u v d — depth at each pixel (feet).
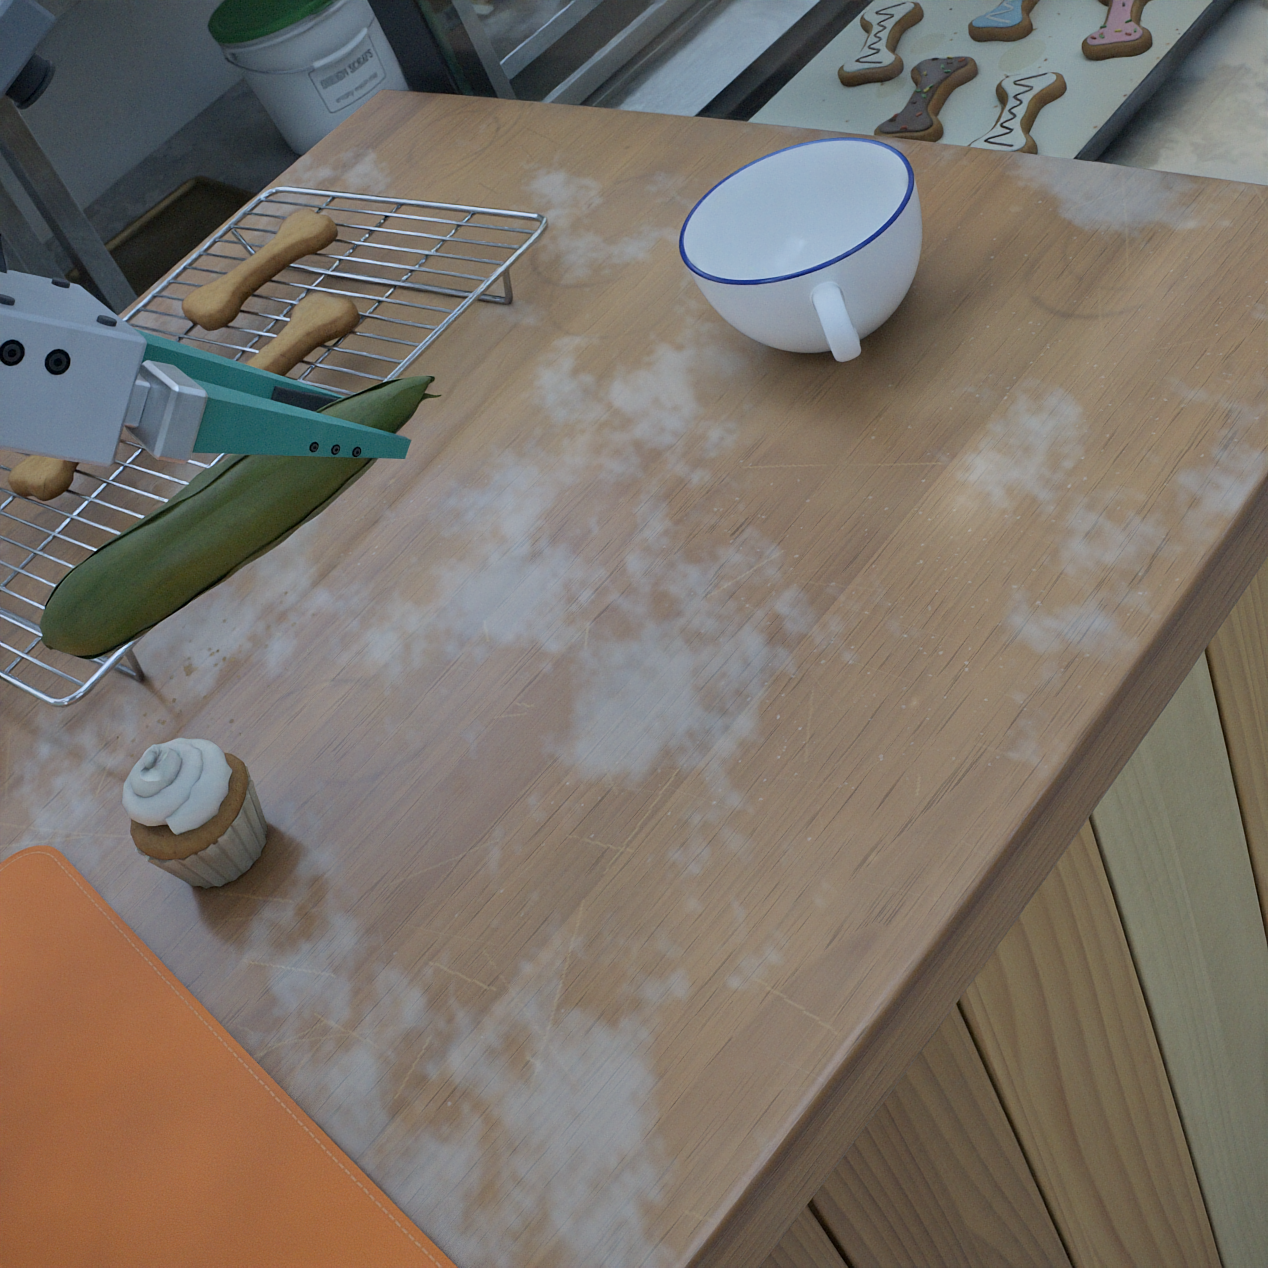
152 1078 2.225
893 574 2.394
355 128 4.000
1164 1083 2.744
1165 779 2.462
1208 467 2.319
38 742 2.822
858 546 2.455
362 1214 1.972
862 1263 2.217
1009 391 2.566
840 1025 1.939
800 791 2.191
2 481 3.464
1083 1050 2.501
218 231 3.885
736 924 2.086
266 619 2.826
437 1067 2.093
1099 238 2.741
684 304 3.017
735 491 2.630
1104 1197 2.700
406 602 2.727
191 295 3.401
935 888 2.020
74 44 9.981
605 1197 1.891
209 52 10.609
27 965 2.454
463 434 2.984
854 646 2.328
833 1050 1.920
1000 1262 2.500
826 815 2.151
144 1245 2.043
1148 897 2.521
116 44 10.166
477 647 2.595
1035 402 2.530
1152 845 2.487
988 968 2.241
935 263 2.846
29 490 3.146
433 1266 1.892
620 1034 2.035
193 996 2.300
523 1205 1.919
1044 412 2.508
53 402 1.738
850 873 2.078
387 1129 2.055
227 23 9.084
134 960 2.385
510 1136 1.989
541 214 3.408
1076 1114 2.543
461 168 3.666
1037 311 2.670
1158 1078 2.721
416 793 2.430
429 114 3.908
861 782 2.167
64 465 3.139
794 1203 1.911
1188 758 2.498
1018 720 2.144
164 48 10.392
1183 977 2.686
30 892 2.560
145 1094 2.210
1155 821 2.474
